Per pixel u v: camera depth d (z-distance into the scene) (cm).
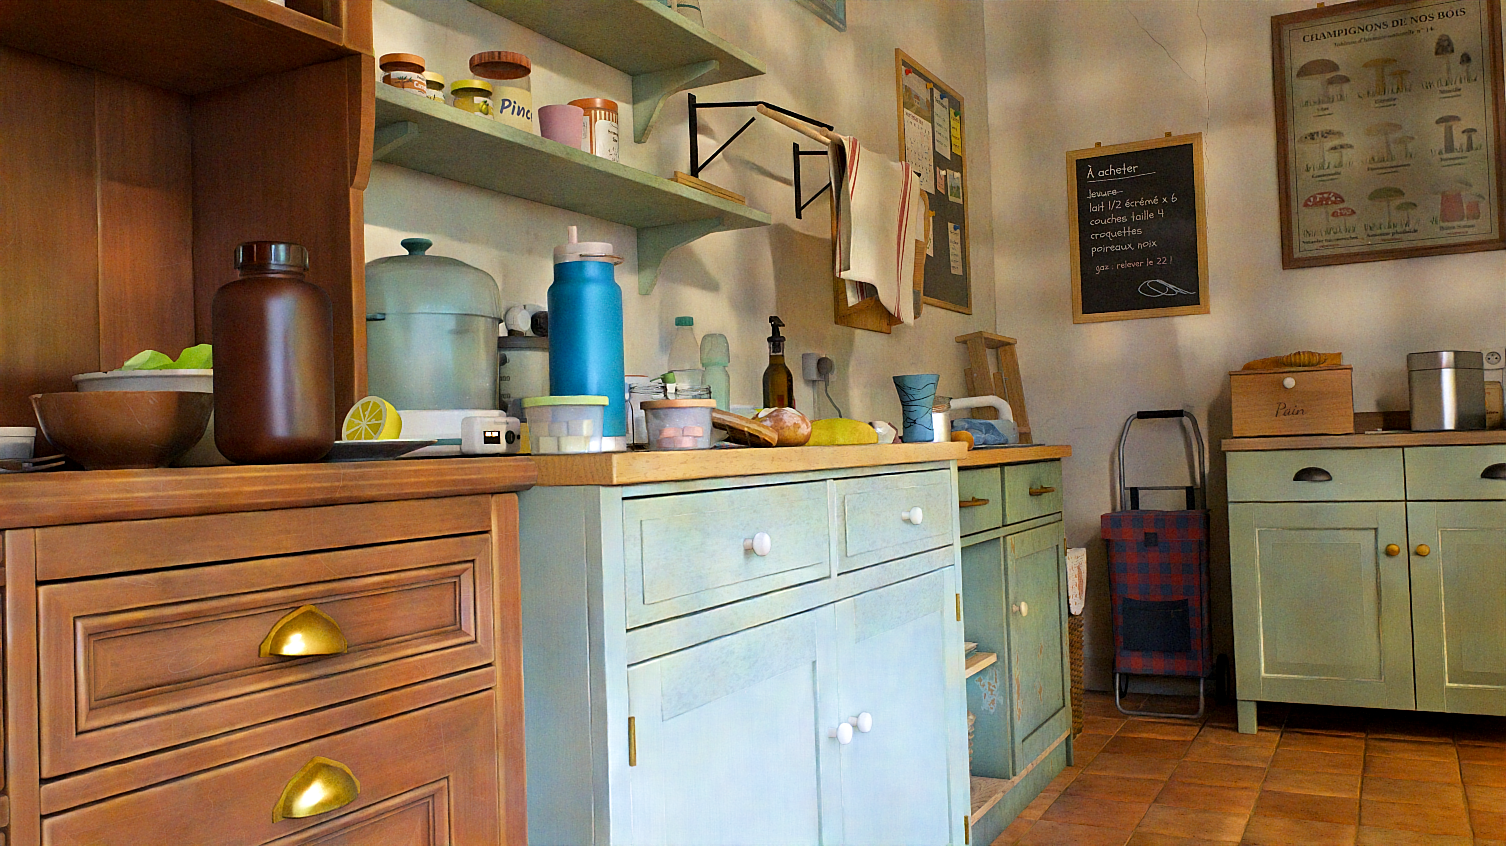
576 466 124.6
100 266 134.4
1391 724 367.5
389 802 106.5
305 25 125.6
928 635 208.8
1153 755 341.3
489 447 146.9
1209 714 390.7
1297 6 403.6
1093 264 433.9
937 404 261.7
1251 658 359.8
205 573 91.0
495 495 120.8
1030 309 445.2
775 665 156.0
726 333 268.5
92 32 123.4
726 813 144.9
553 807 126.1
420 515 111.2
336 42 129.2
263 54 131.7
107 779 83.5
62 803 80.6
